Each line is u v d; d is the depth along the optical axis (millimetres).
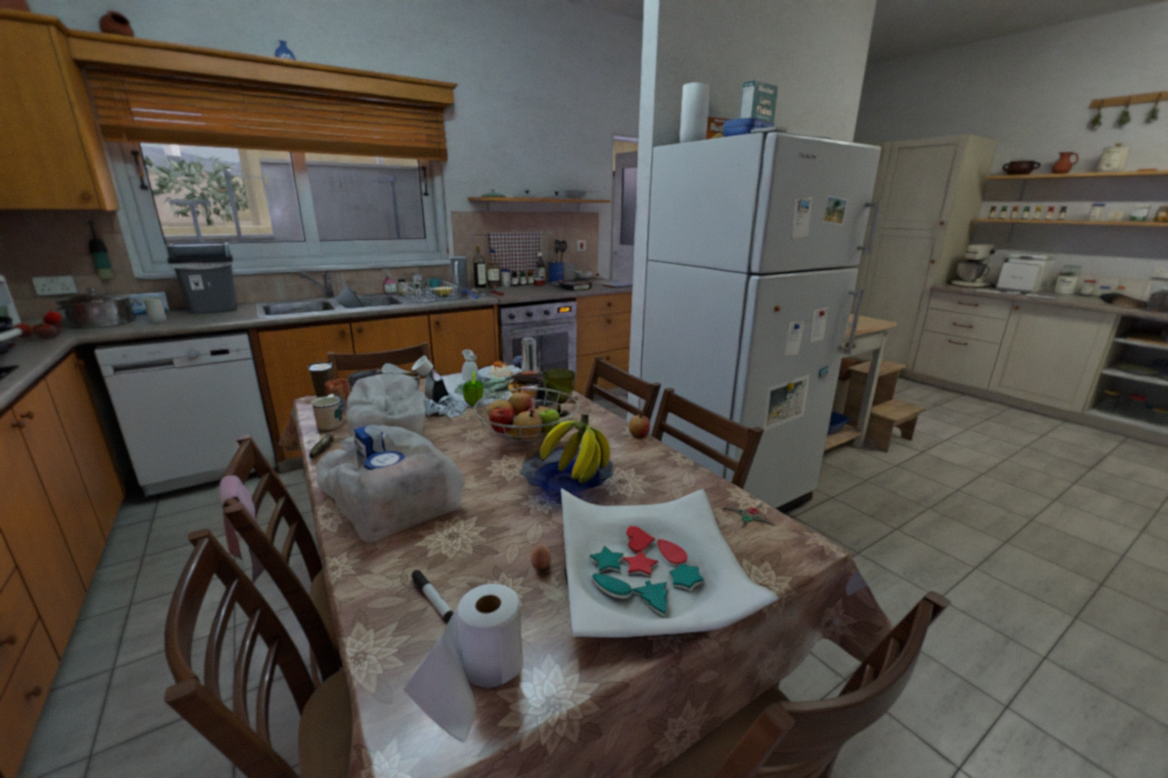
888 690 697
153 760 1414
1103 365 3599
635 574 1030
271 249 3108
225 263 2716
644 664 835
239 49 2710
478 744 706
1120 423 3602
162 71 2496
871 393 3218
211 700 669
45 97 2155
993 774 1407
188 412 2565
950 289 4252
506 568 1053
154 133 2562
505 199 3518
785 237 1931
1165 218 3494
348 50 2976
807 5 2598
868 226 4758
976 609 1999
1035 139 4091
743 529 1193
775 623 1010
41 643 1505
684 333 2309
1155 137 3555
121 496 2458
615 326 3938
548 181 3911
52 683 1636
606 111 4010
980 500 2763
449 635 773
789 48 2615
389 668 821
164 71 2500
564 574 1038
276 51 2736
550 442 1389
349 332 2875
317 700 1113
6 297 2196
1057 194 4040
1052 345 3796
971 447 3390
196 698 648
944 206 4215
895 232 4570
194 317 2645
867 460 3194
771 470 2361
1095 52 3725
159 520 2492
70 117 2212
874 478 2979
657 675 833
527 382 2087
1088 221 3762
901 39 4275
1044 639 1860
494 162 3639
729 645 931
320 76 2803
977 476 3016
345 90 2886
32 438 1711
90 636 1817
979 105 4355
